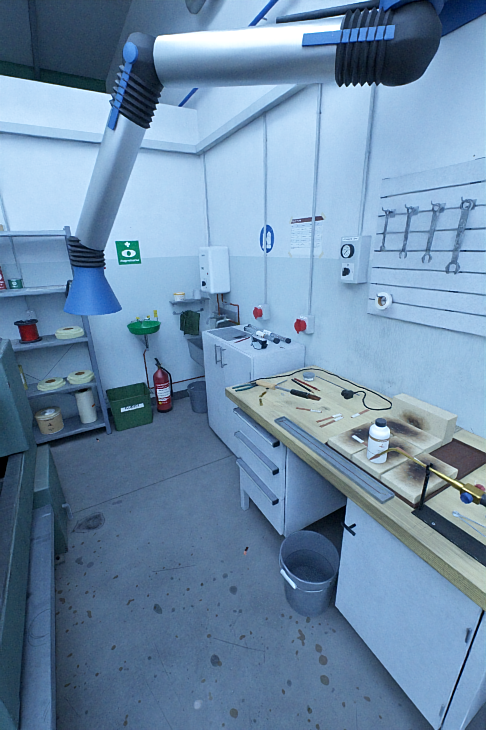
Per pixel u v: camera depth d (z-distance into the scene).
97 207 1.492
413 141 1.274
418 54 0.908
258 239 2.348
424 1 0.875
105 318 2.914
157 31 3.157
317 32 0.960
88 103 2.405
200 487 2.233
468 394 1.281
